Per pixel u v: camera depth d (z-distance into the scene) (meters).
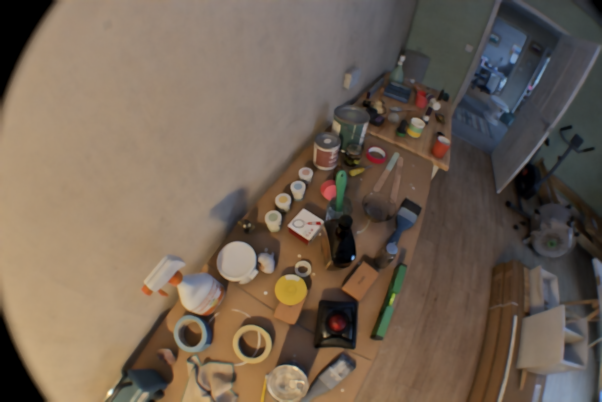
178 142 0.361
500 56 4.108
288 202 0.676
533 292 1.017
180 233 0.469
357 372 0.450
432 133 1.148
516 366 0.769
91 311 0.247
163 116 0.301
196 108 0.362
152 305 0.434
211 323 0.485
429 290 1.343
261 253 0.576
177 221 0.445
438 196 1.876
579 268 1.475
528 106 1.637
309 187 0.792
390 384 0.970
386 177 0.856
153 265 0.409
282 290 0.540
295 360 0.459
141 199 0.327
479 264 1.482
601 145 1.214
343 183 0.593
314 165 0.858
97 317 0.262
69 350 0.178
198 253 0.569
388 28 1.215
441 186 1.962
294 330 0.506
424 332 1.167
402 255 0.662
